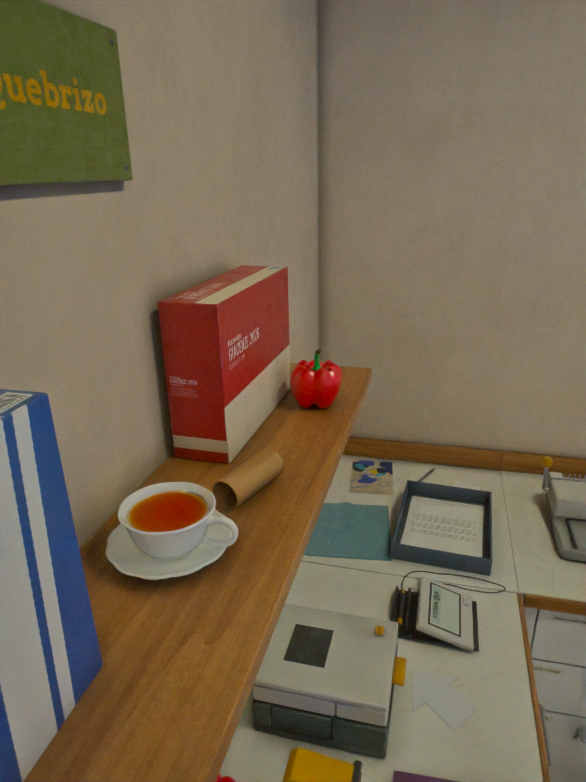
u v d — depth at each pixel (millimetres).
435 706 1049
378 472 1874
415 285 1736
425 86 1530
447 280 1706
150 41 714
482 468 1883
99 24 587
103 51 597
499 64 1467
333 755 965
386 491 1762
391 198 1660
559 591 1329
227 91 969
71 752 413
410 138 1588
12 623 371
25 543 379
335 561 1454
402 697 1070
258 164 1155
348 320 1832
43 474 393
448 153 1577
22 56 486
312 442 887
